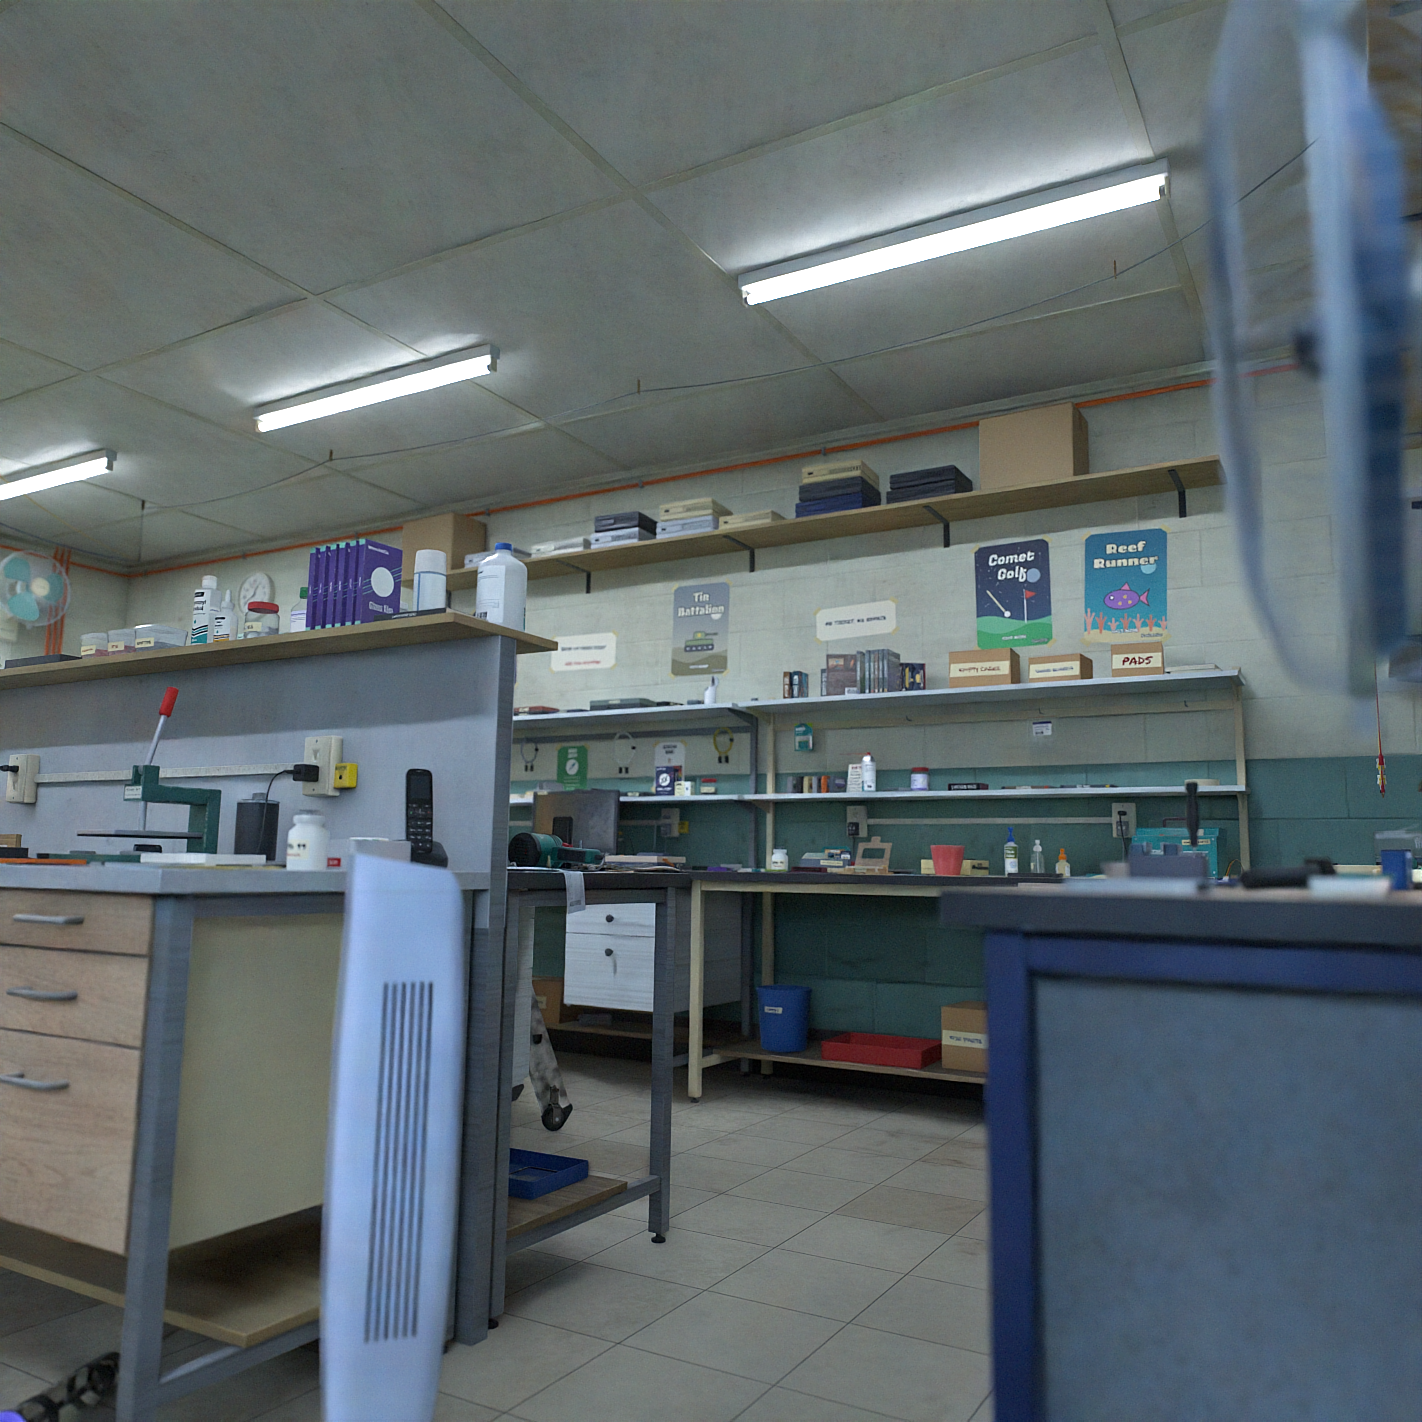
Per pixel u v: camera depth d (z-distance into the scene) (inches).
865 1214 108.04
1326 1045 34.19
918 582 176.60
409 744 86.52
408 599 231.12
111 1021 61.41
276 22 97.48
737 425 184.58
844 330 151.42
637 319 149.35
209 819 88.10
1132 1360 35.73
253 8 95.92
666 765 195.29
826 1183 118.46
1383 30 72.08
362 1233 49.07
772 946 179.46
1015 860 152.07
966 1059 150.74
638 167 116.85
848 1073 172.37
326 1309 49.32
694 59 101.08
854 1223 105.23
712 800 183.18
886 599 178.90
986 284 138.93
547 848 97.05
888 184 119.01
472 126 110.80
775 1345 78.03
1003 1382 36.16
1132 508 161.83
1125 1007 37.11
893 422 180.79
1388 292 22.63
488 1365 74.15
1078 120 108.39
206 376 169.30
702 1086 169.68
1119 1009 37.20
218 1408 67.73
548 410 179.80
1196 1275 35.14
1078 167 115.60
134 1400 57.10
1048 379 165.38
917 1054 151.13
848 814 175.86
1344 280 19.52
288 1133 67.66
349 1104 49.58
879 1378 73.24
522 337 155.02
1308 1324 33.54
